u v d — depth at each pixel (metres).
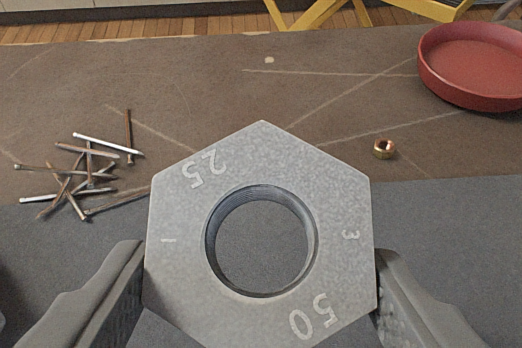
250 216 0.280
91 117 0.351
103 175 0.303
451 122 0.340
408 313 0.101
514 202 0.284
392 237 0.268
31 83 0.381
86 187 0.304
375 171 0.309
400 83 0.372
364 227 0.123
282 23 1.289
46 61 0.401
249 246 0.266
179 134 0.336
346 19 2.032
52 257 0.263
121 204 0.288
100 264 0.259
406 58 0.395
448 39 0.396
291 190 0.127
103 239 0.271
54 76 0.386
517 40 0.378
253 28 1.995
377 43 0.411
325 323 0.115
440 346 0.089
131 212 0.284
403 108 0.351
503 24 0.428
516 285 0.246
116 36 1.971
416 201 0.285
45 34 1.992
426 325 0.096
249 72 0.385
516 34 0.377
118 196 0.298
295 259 0.259
